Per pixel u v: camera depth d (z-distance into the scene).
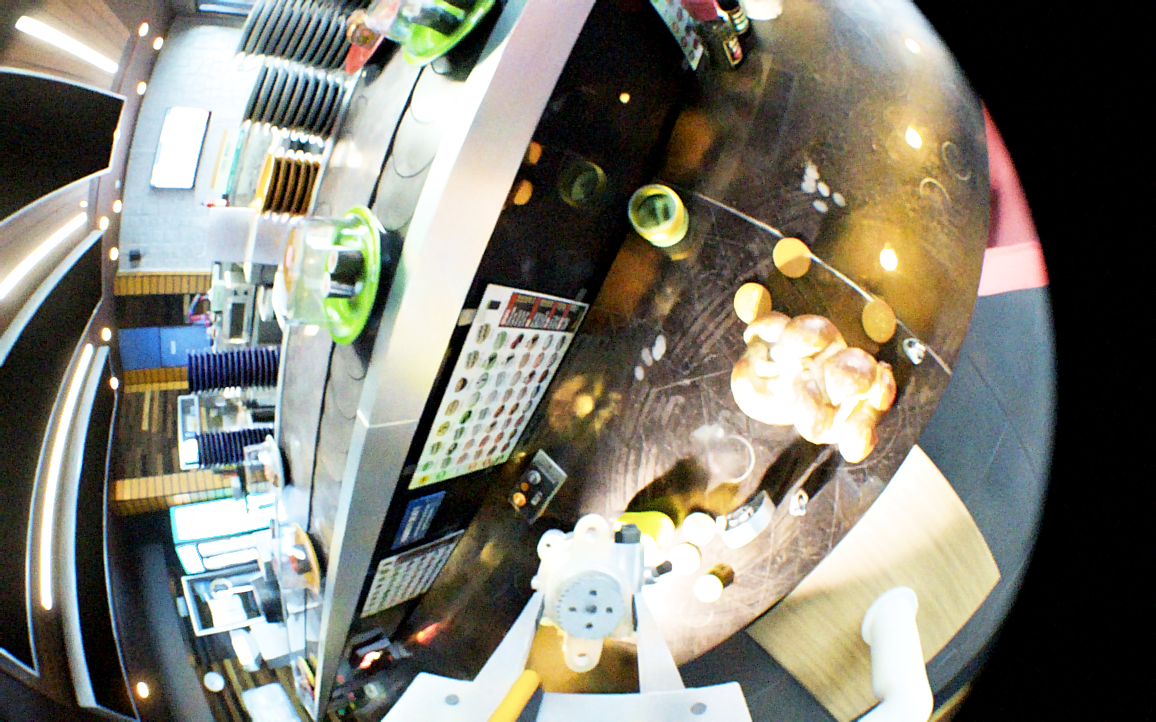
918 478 0.234
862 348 0.250
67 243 1.771
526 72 0.231
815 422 0.261
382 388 0.368
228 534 4.093
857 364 0.222
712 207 0.376
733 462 0.387
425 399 0.420
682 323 0.432
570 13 0.200
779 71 0.234
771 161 0.297
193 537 3.743
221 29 2.637
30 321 1.056
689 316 0.424
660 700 0.086
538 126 0.297
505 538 0.702
